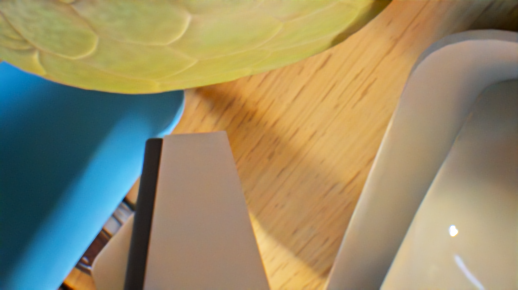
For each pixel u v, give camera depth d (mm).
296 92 338
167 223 109
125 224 408
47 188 308
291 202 375
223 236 107
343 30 237
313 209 372
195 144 121
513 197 254
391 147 305
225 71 230
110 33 200
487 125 270
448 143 306
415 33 298
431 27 293
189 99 368
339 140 342
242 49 217
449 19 289
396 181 318
